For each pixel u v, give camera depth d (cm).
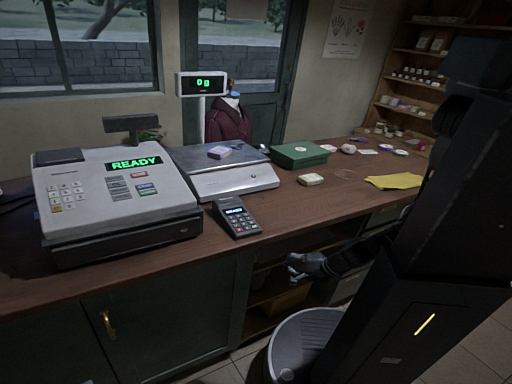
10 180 180.1
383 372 82.8
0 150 181.2
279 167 129.5
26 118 177.8
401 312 64.3
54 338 73.8
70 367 84.0
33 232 81.8
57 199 71.6
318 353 117.7
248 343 143.1
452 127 59.9
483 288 57.2
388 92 305.5
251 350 140.1
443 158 50.6
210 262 84.9
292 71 247.0
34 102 174.8
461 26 222.7
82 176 78.8
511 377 136.1
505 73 43.3
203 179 101.2
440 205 49.7
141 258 76.4
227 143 124.1
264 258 110.6
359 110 313.3
